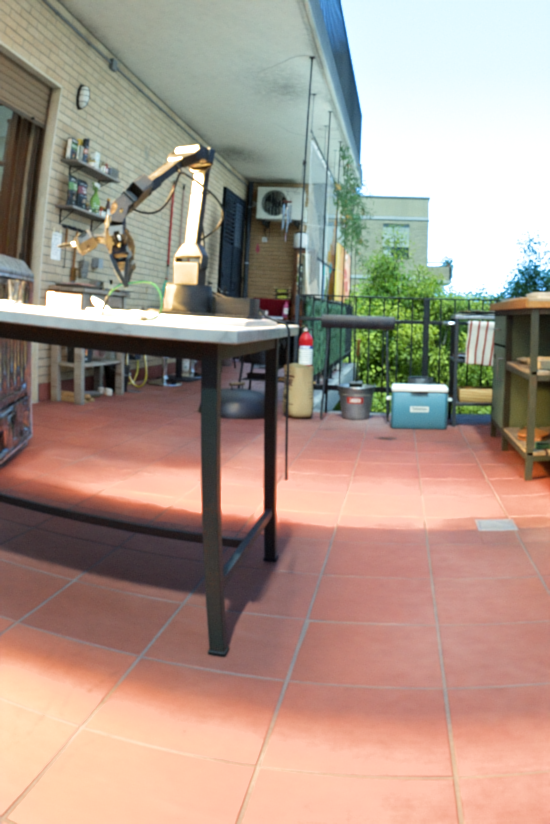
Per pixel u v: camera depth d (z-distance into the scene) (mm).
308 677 1130
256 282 11043
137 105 6182
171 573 1633
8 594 1246
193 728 871
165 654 1145
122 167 5902
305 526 2228
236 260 10367
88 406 4375
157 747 785
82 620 1221
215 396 1272
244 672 1122
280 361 5831
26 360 2992
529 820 637
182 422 4211
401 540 2118
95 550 1701
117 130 5734
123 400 4887
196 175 1760
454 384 4704
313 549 1982
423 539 2133
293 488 2768
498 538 2134
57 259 4650
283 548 1969
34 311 1302
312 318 5347
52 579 1413
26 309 1399
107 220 1434
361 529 2230
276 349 1935
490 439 4148
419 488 2867
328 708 1006
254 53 5585
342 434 4226
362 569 1821
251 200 11144
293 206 10846
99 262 5286
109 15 4698
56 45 4433
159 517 2141
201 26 4996
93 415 4045
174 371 7431
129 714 871
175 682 1031
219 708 959
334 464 3313
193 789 682
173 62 5760
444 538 2145
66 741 726
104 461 2852
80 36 4809
